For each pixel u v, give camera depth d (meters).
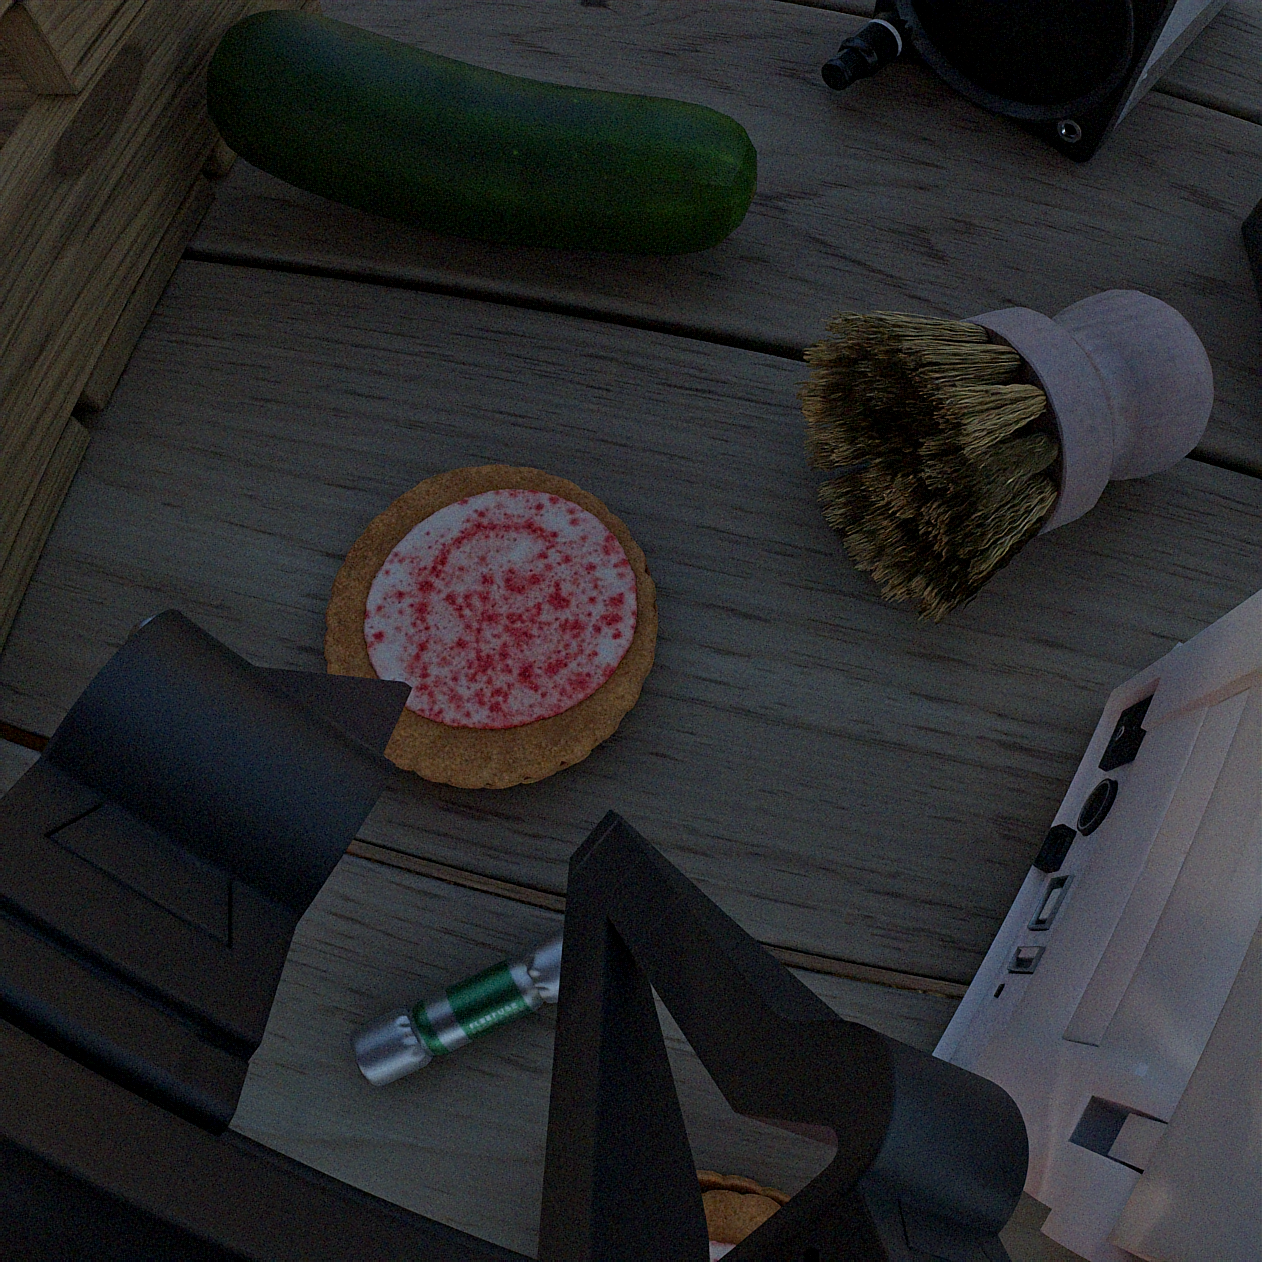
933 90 0.280
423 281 0.263
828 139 0.273
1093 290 0.254
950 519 0.187
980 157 0.270
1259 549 0.227
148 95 0.226
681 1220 0.101
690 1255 0.098
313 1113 0.192
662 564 0.230
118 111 0.217
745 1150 0.188
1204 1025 0.105
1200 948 0.114
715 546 0.231
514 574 0.215
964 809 0.209
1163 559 0.227
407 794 0.214
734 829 0.210
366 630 0.212
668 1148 0.107
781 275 0.256
